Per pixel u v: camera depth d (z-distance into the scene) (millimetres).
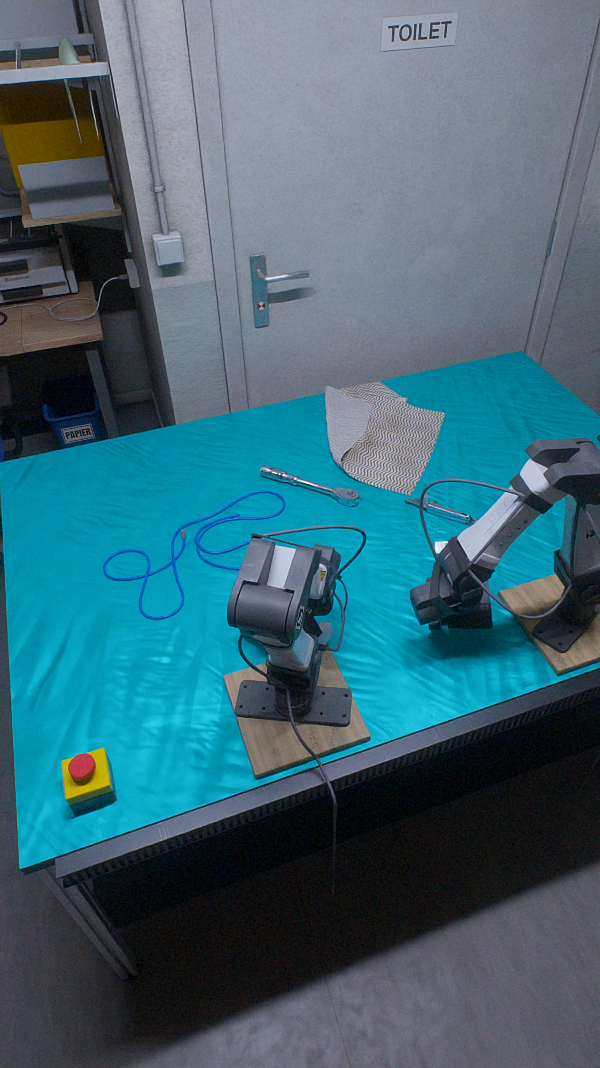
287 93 1506
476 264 1935
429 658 1274
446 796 1586
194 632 1329
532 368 2004
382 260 1840
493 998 1493
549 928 1590
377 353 2035
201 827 1061
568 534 1146
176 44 1377
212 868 1482
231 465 1704
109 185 1924
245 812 1087
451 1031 1453
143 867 1487
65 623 1352
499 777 1617
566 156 1800
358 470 1677
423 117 1626
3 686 2101
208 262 1690
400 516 1556
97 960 1562
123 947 1449
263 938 1587
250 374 1952
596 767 1871
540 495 1025
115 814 1074
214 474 1680
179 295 1724
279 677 1141
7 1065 1427
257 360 1929
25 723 1193
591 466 1006
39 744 1164
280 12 1404
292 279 1799
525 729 1705
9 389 2093
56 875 1013
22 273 2244
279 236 1712
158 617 1351
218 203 1597
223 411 1994
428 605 1169
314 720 1158
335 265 1809
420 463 1692
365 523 1542
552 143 1765
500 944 1568
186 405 1943
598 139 1783
